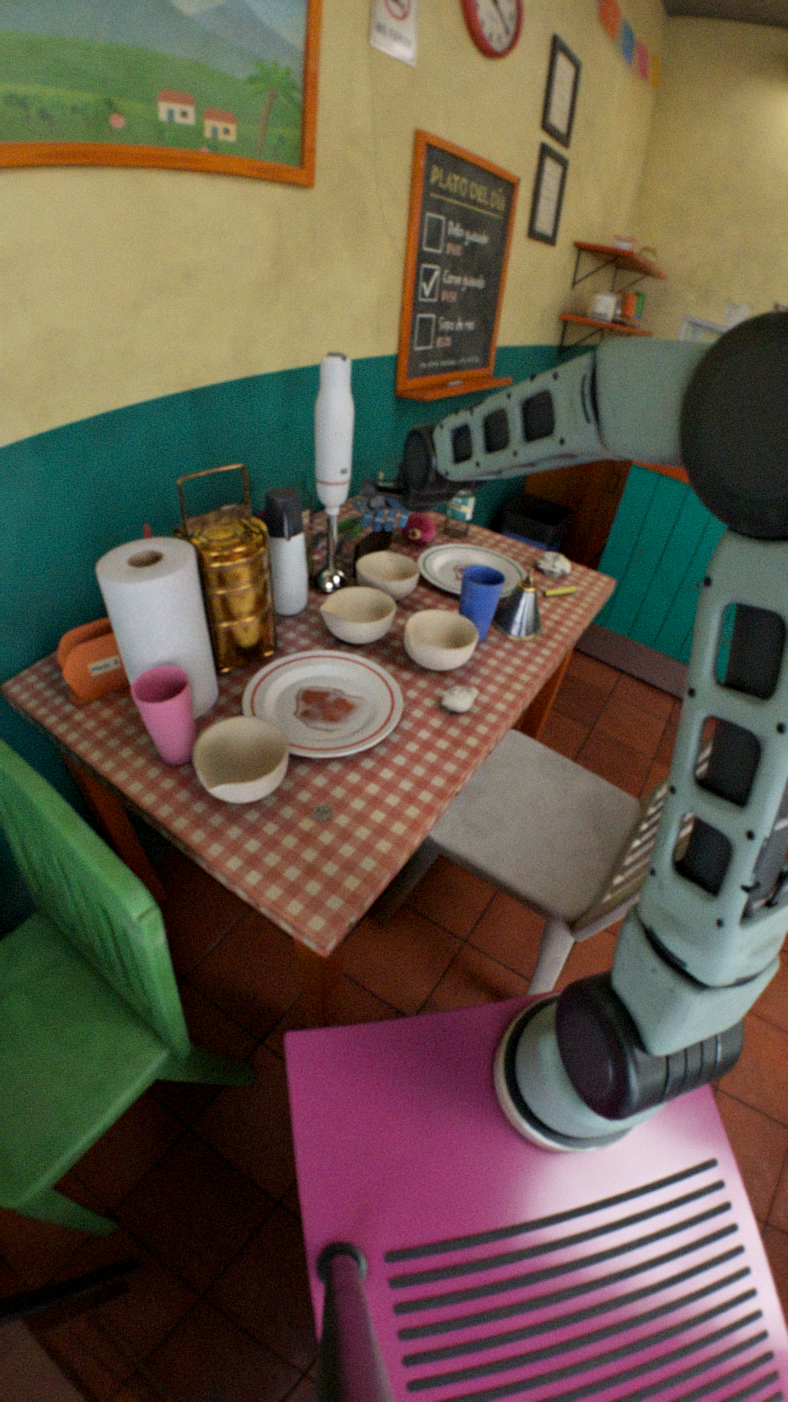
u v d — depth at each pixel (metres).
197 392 0.832
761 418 0.189
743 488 0.212
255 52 0.458
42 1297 0.488
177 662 0.679
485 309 1.364
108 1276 0.677
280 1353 0.732
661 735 1.901
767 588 0.225
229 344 0.821
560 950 0.993
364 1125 0.542
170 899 1.378
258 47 0.454
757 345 0.178
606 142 1.312
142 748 0.720
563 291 1.711
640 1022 0.367
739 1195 0.475
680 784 0.309
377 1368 0.156
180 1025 0.685
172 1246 0.852
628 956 0.379
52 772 0.996
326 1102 0.557
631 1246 0.448
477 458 0.447
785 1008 1.217
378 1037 0.610
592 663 2.166
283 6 0.414
